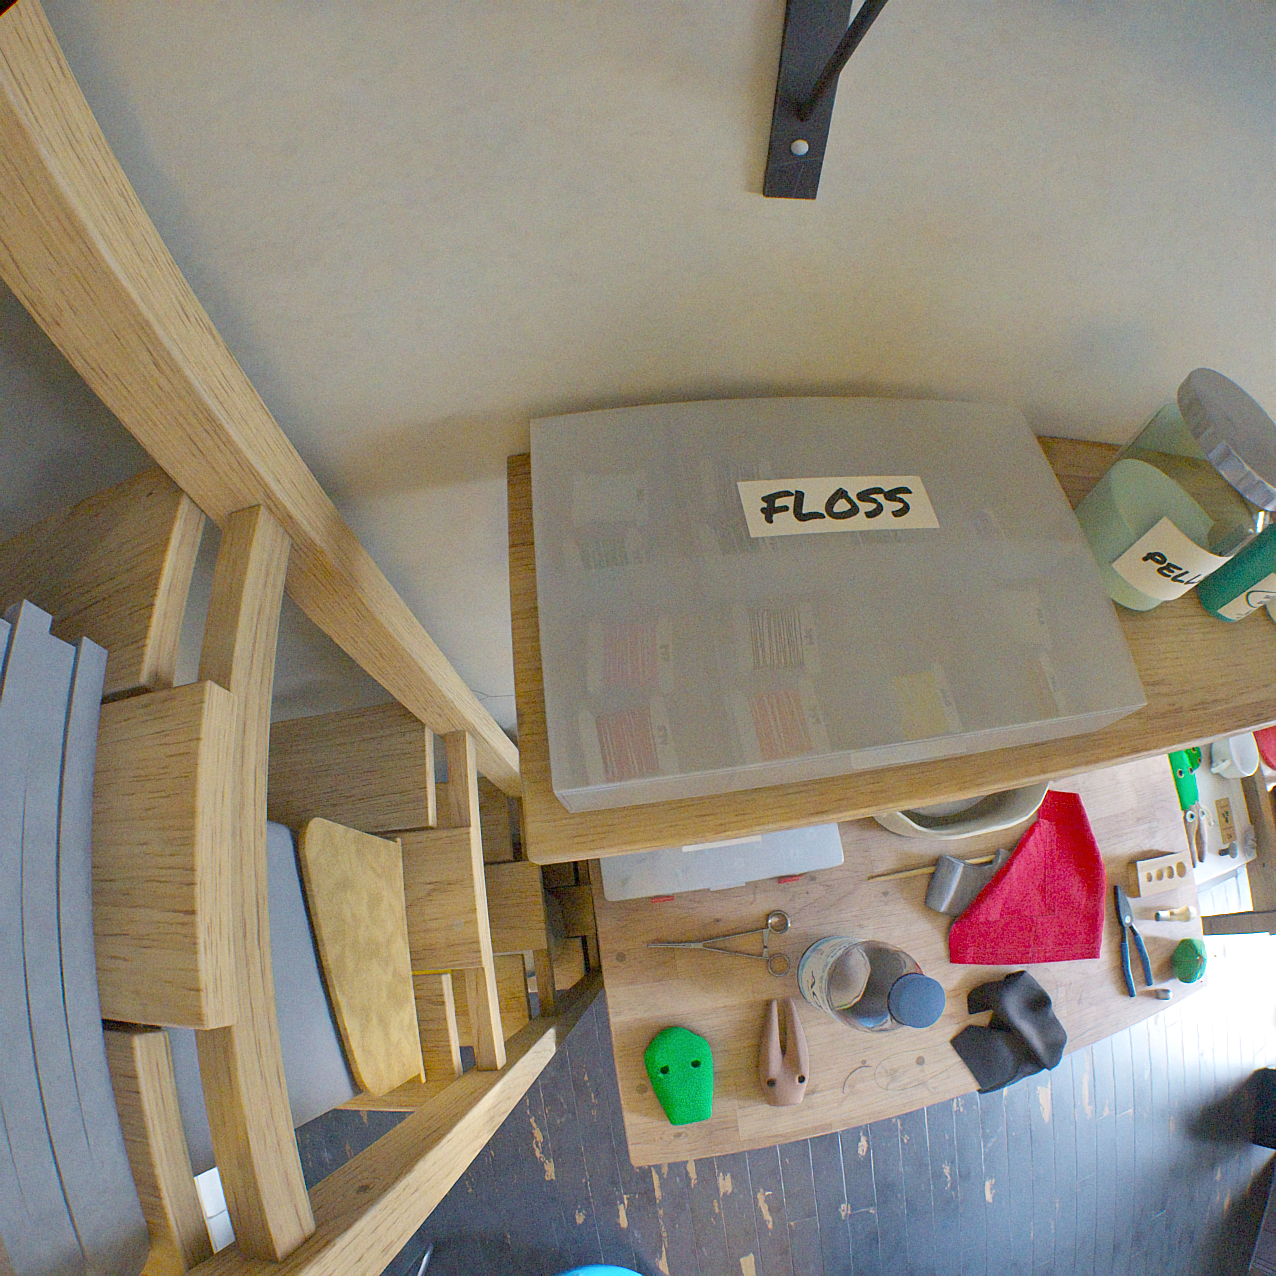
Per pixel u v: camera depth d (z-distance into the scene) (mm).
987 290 224
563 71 124
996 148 149
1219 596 277
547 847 253
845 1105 629
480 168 156
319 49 92
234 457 194
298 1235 154
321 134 124
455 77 118
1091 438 330
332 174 141
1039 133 137
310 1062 302
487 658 560
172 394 154
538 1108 1362
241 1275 124
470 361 247
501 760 662
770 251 209
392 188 155
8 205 59
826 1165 1317
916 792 260
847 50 101
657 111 144
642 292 226
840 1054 647
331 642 476
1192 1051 1350
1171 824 723
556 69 123
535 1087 1379
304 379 230
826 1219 1269
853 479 256
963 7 91
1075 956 670
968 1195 1271
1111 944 676
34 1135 94
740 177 173
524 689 273
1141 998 652
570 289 219
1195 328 220
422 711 490
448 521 361
